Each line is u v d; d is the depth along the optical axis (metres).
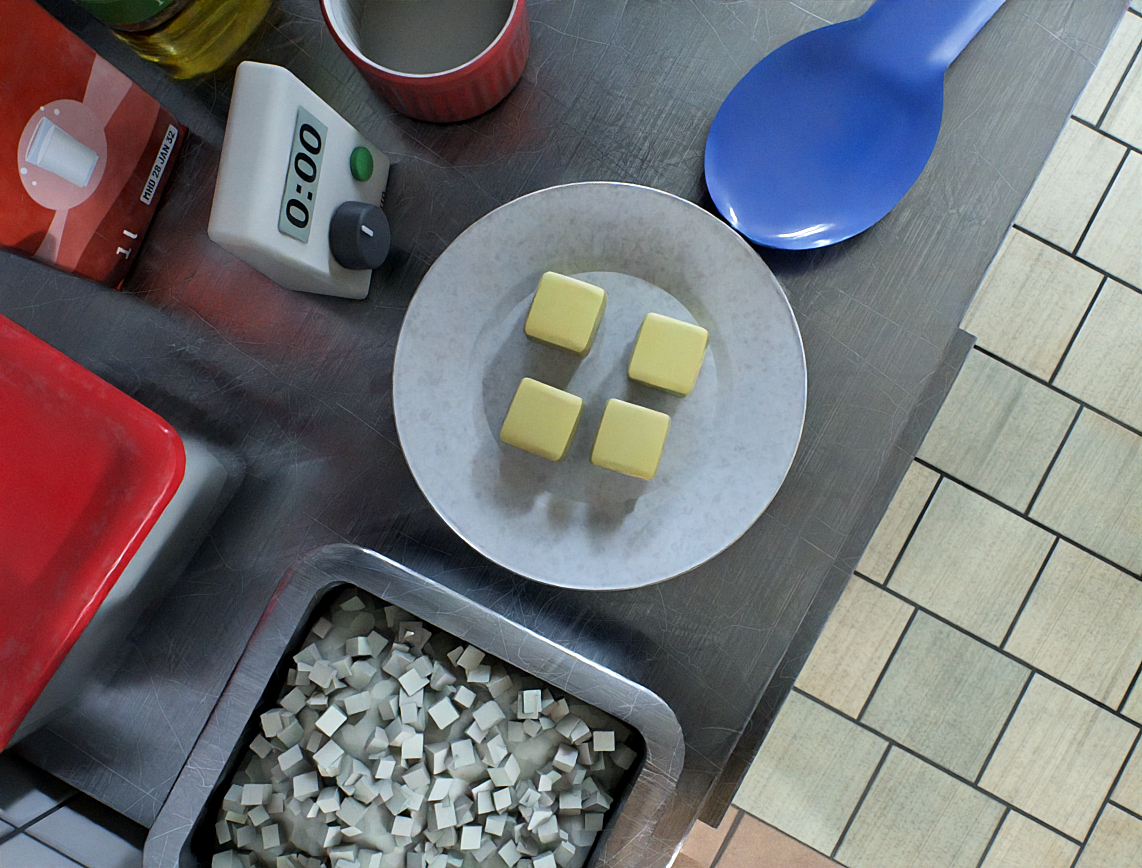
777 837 1.258
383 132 0.398
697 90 0.399
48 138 0.319
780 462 0.371
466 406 0.382
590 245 0.384
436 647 0.333
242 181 0.307
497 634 0.321
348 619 0.335
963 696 1.267
